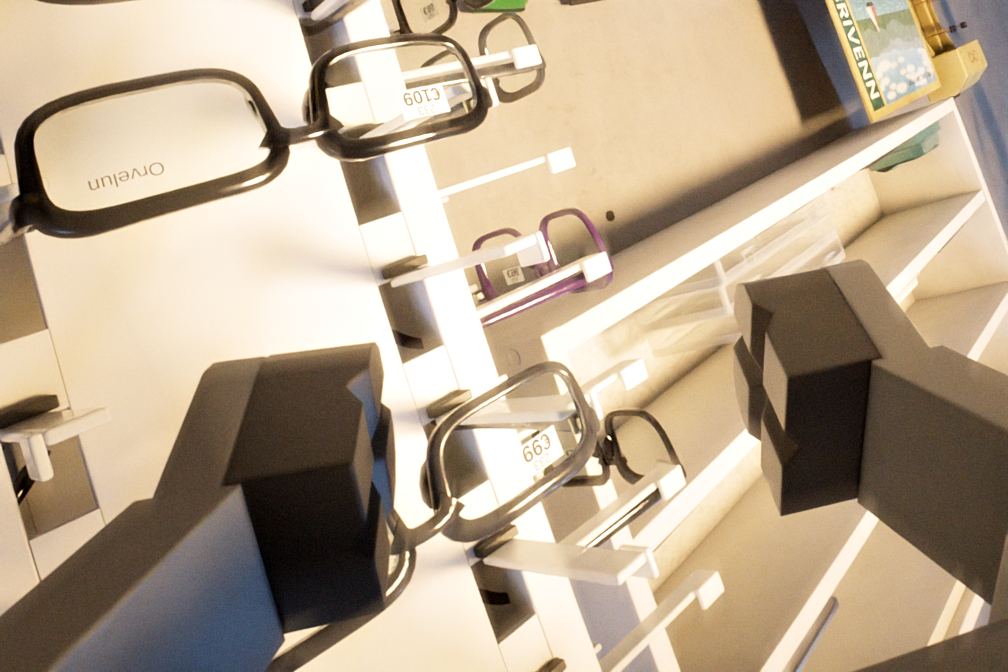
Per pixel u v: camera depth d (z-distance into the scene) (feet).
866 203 4.734
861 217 4.628
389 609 0.946
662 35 3.767
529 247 0.968
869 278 0.289
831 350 0.254
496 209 2.693
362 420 0.222
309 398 0.225
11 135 0.836
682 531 2.796
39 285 0.812
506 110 2.877
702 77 3.904
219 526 0.189
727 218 2.892
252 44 1.061
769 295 0.279
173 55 0.985
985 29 7.988
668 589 2.598
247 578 0.199
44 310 0.808
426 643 0.961
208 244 0.945
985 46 7.788
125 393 0.835
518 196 2.786
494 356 1.966
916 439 0.243
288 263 1.004
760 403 0.285
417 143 0.839
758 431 0.289
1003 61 8.106
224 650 0.191
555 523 1.913
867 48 4.407
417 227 1.144
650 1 3.785
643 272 2.334
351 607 0.219
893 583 3.055
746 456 3.191
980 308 4.244
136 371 0.850
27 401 0.772
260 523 0.202
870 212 4.734
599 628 1.873
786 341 0.258
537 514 1.123
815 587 2.334
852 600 3.039
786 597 2.333
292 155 1.052
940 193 4.676
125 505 0.800
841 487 0.265
